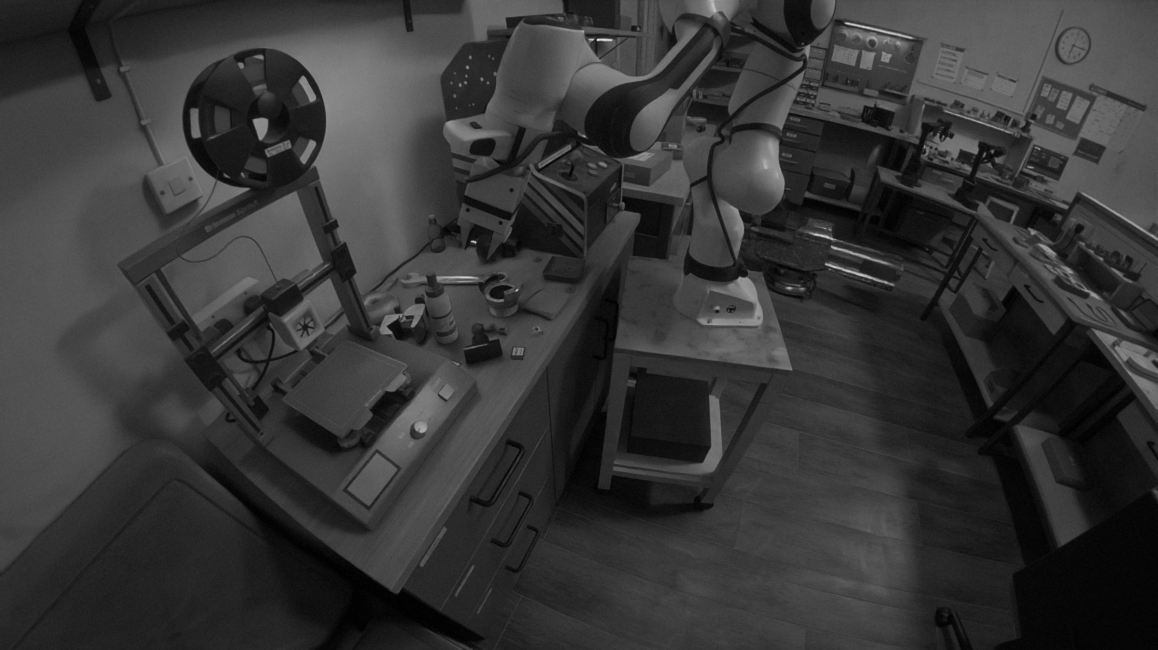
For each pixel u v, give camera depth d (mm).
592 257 960
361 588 860
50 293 314
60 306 329
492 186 498
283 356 680
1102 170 1764
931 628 799
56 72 248
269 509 745
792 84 553
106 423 409
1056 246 1240
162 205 423
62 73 255
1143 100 1311
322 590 656
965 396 1486
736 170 626
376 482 469
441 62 892
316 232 527
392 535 453
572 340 867
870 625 856
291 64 340
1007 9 1608
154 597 345
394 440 511
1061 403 1119
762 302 925
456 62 745
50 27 211
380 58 723
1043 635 375
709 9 392
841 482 1250
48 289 311
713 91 3196
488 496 646
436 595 543
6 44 188
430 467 534
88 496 334
